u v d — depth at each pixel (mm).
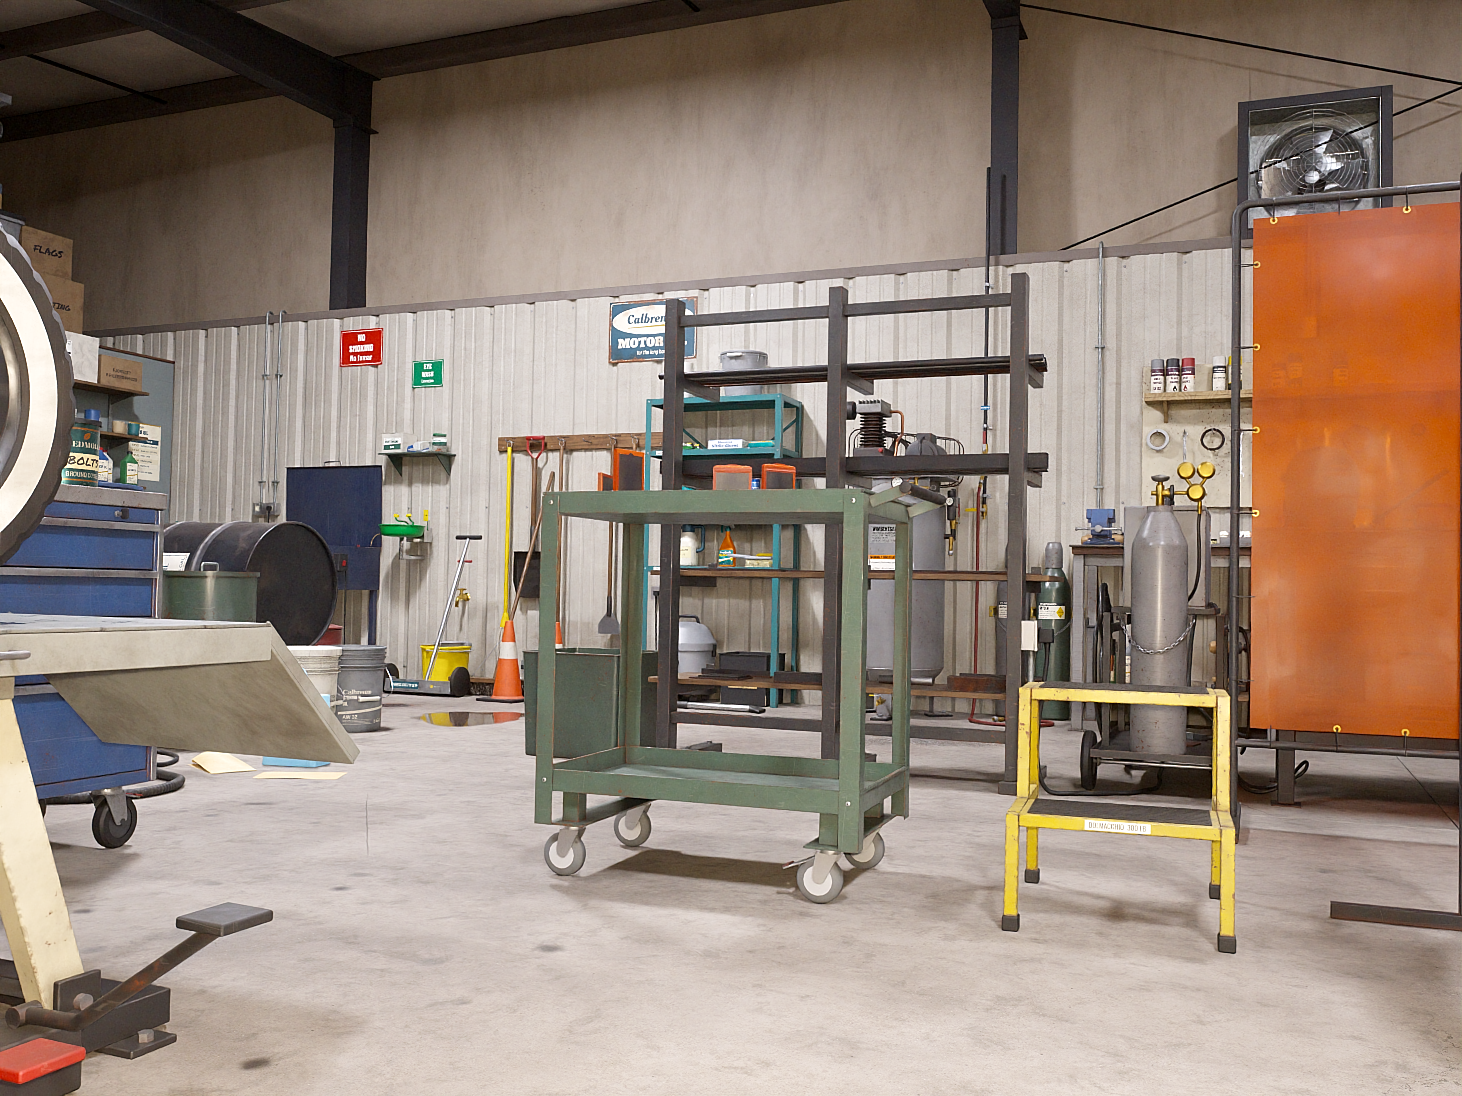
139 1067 1690
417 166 8908
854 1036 1867
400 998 1997
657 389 7809
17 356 1886
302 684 2100
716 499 2724
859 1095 1648
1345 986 2148
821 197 7750
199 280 9639
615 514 2869
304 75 8447
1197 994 2093
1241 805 4019
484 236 8675
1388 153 6286
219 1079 1656
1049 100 7239
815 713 6783
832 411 4447
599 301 7965
